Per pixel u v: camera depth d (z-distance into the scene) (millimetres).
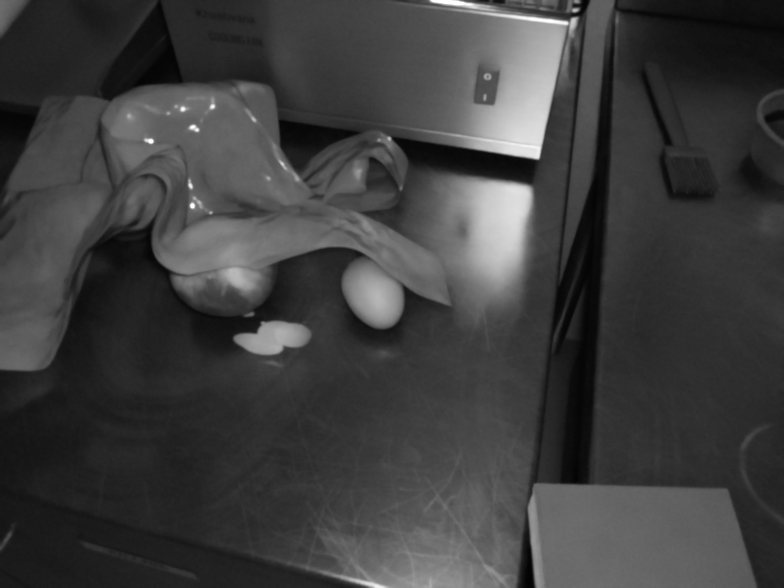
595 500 353
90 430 414
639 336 462
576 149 986
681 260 509
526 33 482
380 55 526
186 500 384
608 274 500
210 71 581
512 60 501
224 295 429
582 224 981
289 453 404
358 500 384
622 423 417
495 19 479
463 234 529
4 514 548
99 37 684
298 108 588
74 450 405
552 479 1071
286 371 443
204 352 454
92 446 407
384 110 566
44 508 393
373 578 355
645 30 746
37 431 414
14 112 620
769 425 415
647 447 406
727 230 531
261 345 457
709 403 426
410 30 503
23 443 408
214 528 373
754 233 529
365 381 438
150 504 383
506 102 530
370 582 354
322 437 411
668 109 627
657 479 392
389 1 490
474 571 358
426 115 559
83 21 708
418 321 471
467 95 534
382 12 497
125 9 725
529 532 374
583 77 895
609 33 769
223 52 562
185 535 371
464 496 386
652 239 525
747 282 494
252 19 530
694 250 516
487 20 481
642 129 621
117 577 638
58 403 427
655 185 568
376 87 550
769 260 509
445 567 359
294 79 565
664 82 658
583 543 338
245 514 379
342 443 408
